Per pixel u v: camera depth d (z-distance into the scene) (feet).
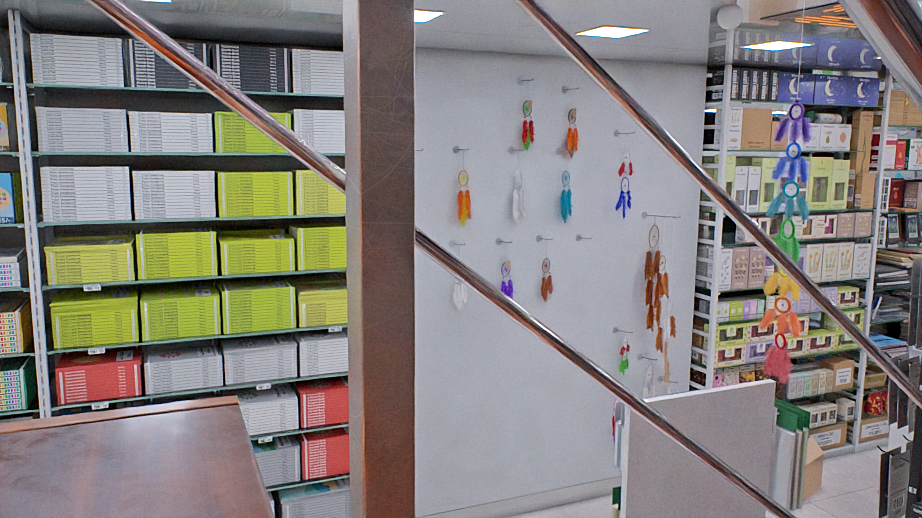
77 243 8.277
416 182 10.364
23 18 7.899
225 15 7.735
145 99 9.354
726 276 12.432
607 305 11.965
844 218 13.338
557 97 11.069
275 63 8.631
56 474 1.369
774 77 12.224
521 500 11.805
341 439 9.622
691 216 12.399
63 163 9.090
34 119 8.902
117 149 8.120
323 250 9.188
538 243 11.289
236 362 8.959
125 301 8.358
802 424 5.201
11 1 7.067
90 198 8.061
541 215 11.242
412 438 1.695
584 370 2.114
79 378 8.270
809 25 8.046
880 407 14.505
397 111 1.573
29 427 1.590
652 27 8.271
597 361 12.041
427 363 10.823
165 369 8.613
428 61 10.188
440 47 10.108
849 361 13.980
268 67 8.605
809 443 12.677
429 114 10.301
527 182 11.067
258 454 9.202
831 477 13.242
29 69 8.810
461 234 10.753
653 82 11.719
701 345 12.864
